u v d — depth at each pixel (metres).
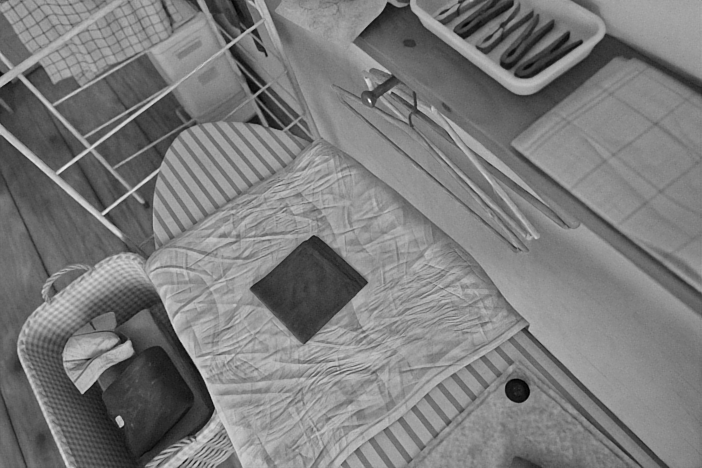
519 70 0.546
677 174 0.463
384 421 0.730
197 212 0.970
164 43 1.823
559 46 0.561
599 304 0.976
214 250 0.919
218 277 0.892
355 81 1.285
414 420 0.727
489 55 0.578
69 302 1.229
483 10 0.596
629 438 0.669
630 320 0.919
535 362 0.733
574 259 0.946
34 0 1.471
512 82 0.522
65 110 2.527
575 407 0.697
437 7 0.626
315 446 0.731
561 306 1.122
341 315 0.818
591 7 0.565
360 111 1.394
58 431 1.052
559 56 0.551
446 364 0.751
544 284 1.123
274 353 0.809
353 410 0.745
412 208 0.890
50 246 2.141
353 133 1.572
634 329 0.927
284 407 0.766
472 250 1.360
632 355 0.996
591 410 0.692
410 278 0.825
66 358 1.144
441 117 0.762
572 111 0.511
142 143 2.323
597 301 0.975
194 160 1.032
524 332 0.757
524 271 1.167
